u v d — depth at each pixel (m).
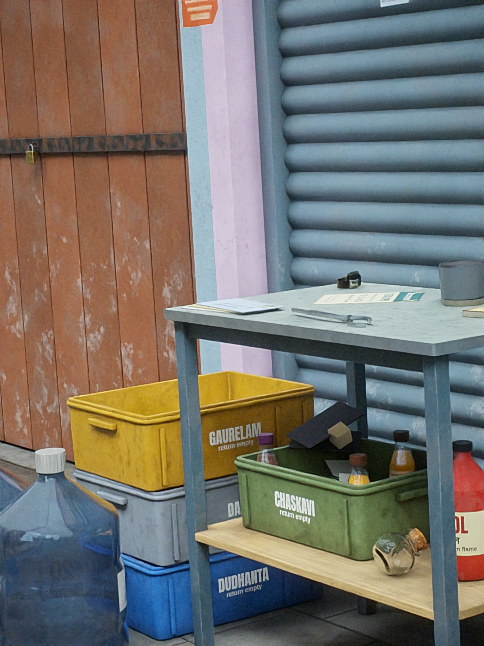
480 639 3.406
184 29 4.245
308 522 3.138
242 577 3.611
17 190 5.411
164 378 4.795
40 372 5.442
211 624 3.349
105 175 4.926
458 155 3.644
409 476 3.074
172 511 3.470
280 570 3.670
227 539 3.242
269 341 3.027
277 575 3.667
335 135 4.001
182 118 4.547
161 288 4.744
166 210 4.668
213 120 4.189
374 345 2.731
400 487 3.062
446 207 3.717
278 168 4.172
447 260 3.724
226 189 4.180
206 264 4.301
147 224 4.763
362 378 3.542
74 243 5.138
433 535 2.692
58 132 5.131
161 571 3.482
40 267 5.347
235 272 4.194
